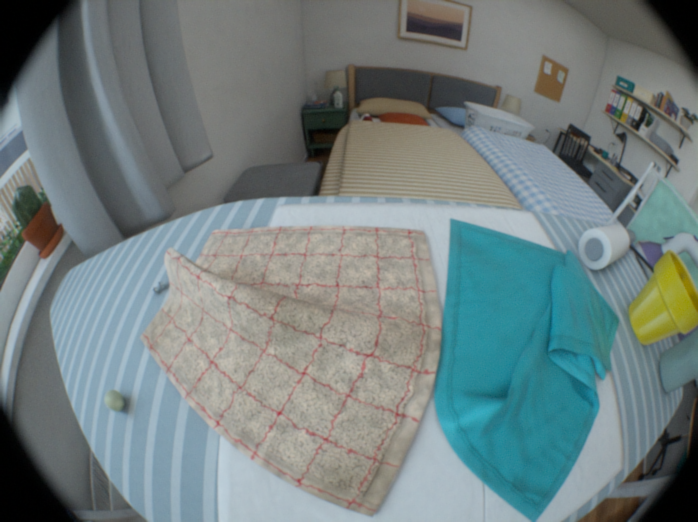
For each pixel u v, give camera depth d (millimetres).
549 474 67
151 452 75
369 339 130
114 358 114
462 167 870
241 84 785
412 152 936
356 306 157
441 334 149
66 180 136
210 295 131
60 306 128
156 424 91
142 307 154
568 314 133
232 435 97
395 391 122
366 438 103
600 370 103
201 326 145
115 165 221
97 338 121
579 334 120
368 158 872
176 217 561
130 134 203
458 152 977
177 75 297
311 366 130
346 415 112
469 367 132
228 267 184
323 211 236
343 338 128
